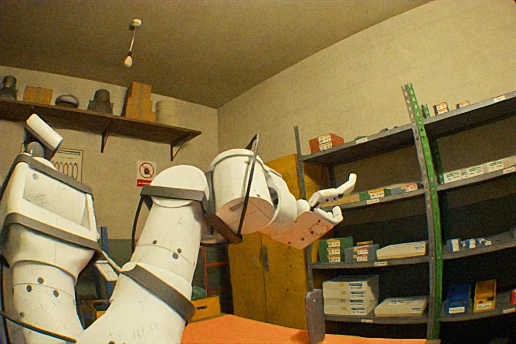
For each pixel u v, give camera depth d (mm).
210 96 3439
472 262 1413
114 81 2762
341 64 2416
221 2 1873
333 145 1975
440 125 1535
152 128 2711
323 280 2131
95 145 2578
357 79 2285
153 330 210
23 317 171
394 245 1738
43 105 1856
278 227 395
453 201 1603
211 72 2894
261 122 3146
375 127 2141
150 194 341
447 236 1595
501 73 1290
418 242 1603
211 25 2140
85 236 298
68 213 316
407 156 1917
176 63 2642
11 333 272
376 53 2142
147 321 217
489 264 1302
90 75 2537
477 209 1449
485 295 1146
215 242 392
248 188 336
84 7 1585
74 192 337
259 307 2288
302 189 2072
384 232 1999
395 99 2011
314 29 2263
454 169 1618
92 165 2520
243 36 2335
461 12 1485
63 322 194
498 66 1303
